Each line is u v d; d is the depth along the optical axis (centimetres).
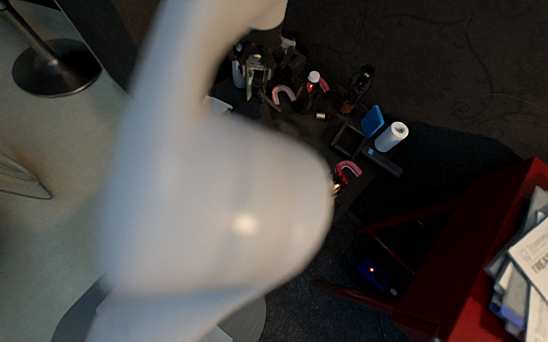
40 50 104.8
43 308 81.3
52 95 109.6
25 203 92.4
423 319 33.8
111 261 7.3
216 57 11.4
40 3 116.2
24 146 100.4
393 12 45.3
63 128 105.9
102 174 101.0
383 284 98.0
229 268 8.9
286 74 59.4
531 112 40.6
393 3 44.4
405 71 51.1
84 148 104.0
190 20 8.9
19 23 93.9
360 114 61.4
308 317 92.7
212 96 56.4
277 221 9.4
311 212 10.7
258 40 35.5
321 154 55.0
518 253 30.8
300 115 58.3
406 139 62.6
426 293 37.0
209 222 7.6
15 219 89.9
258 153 9.4
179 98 7.8
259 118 44.4
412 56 48.1
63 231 90.8
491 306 29.5
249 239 8.8
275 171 9.7
